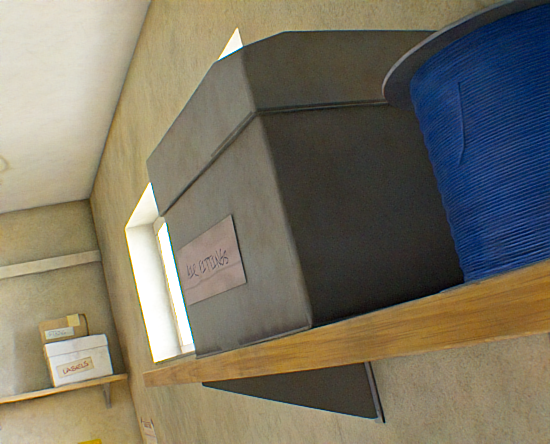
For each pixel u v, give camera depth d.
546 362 0.569
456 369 0.701
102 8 1.567
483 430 0.669
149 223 2.405
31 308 2.967
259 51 0.459
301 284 0.429
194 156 0.551
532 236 0.309
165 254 2.366
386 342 0.275
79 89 1.982
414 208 0.476
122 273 2.607
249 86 0.447
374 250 0.454
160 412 2.394
